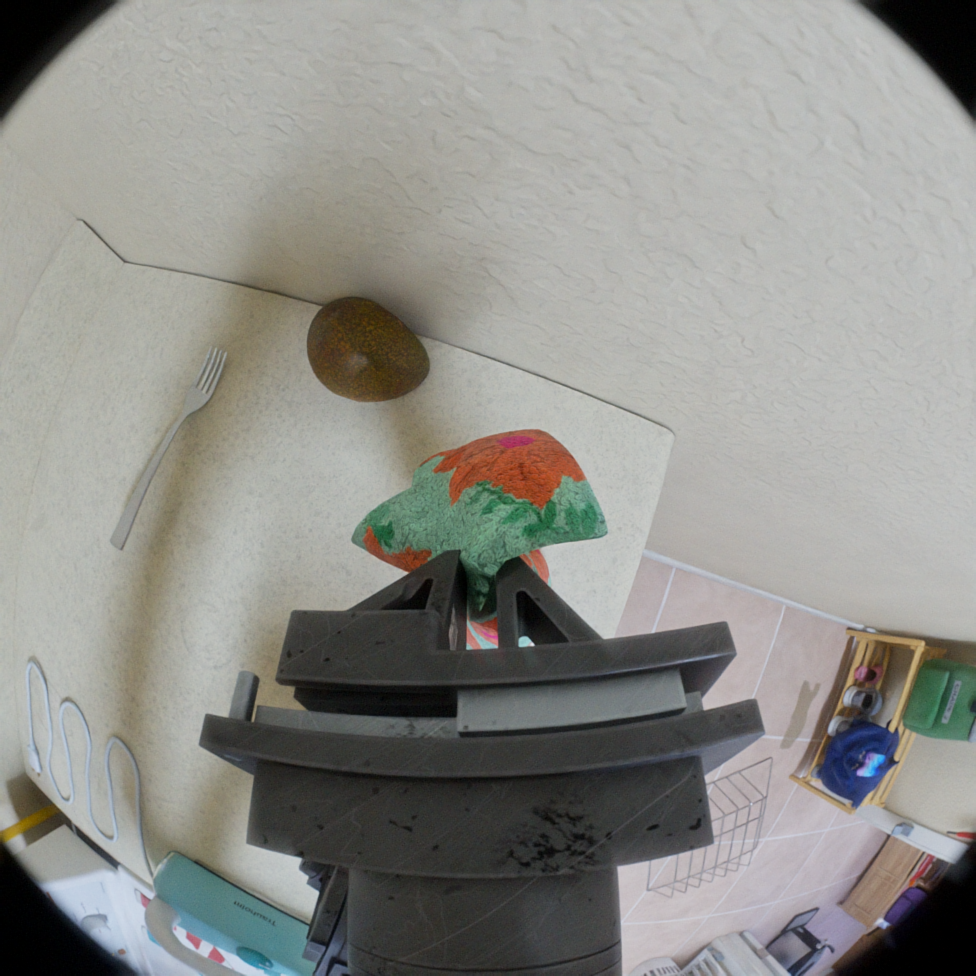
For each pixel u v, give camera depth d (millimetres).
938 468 208
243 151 179
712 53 75
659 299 217
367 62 115
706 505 563
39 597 307
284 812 59
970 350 111
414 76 121
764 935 1042
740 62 73
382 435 356
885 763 806
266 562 336
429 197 198
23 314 246
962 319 102
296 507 344
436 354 367
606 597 350
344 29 97
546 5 78
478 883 52
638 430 370
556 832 56
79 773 278
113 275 355
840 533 438
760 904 1089
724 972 797
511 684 75
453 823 59
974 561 291
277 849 53
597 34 85
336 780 64
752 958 786
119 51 75
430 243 239
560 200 174
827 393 219
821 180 100
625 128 122
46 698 283
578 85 110
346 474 350
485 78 117
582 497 133
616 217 172
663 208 155
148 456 339
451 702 81
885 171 76
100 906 182
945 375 138
